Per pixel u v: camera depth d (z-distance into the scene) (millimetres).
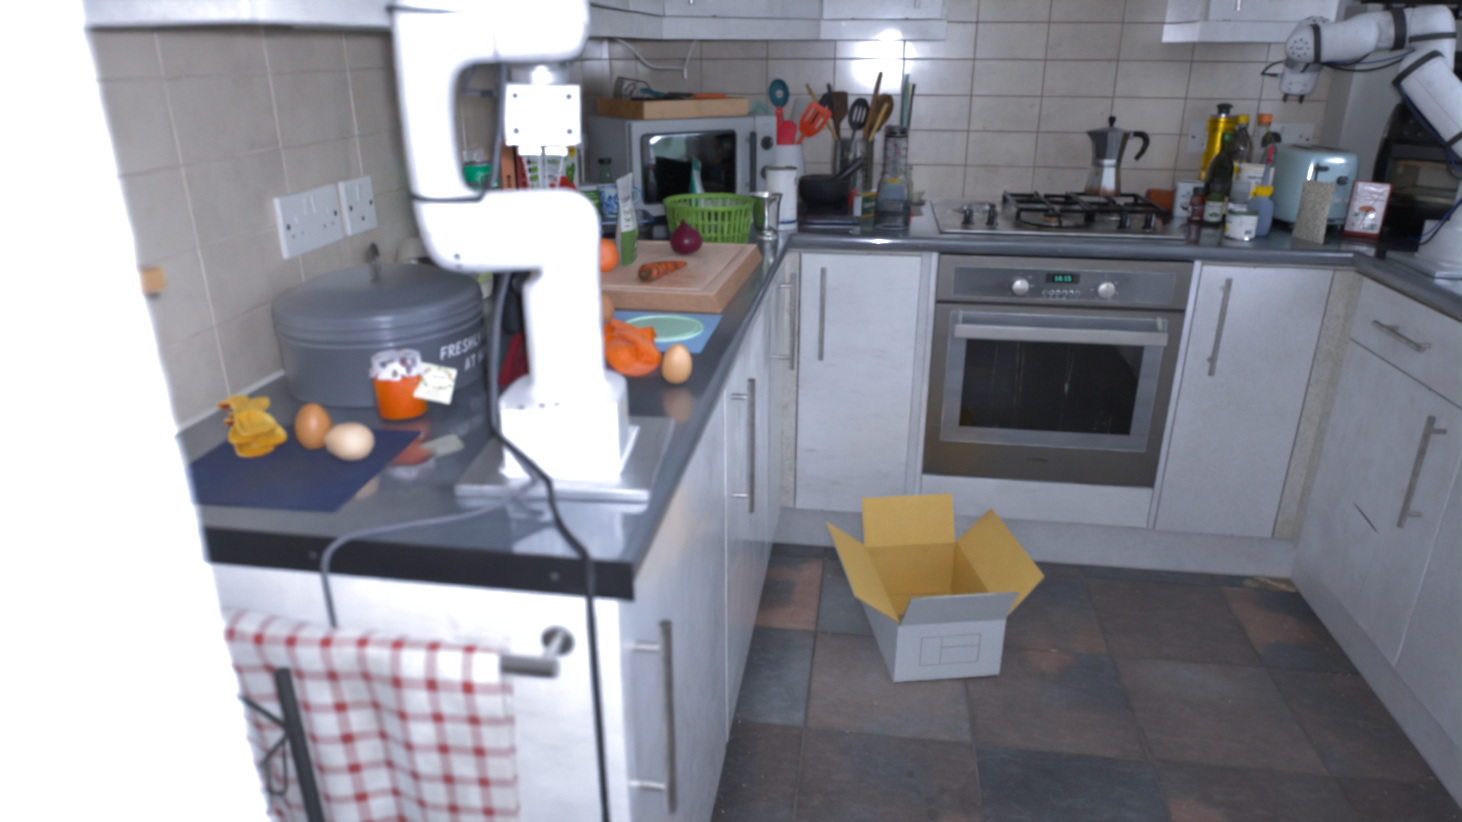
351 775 882
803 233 2265
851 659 2147
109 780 204
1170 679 2068
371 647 828
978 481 2439
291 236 1284
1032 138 2675
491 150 1963
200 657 232
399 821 912
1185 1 2344
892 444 2438
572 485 929
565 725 896
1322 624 2259
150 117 1029
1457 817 1675
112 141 978
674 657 1134
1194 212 2406
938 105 2682
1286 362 2205
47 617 186
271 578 887
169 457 221
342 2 852
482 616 864
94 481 197
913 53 2641
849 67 2682
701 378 1267
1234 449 2302
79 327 191
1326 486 2187
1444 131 1767
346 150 1423
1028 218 2415
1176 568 2496
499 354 1371
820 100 2645
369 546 849
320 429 1019
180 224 1086
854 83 2695
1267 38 2213
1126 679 2070
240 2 722
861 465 2474
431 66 807
